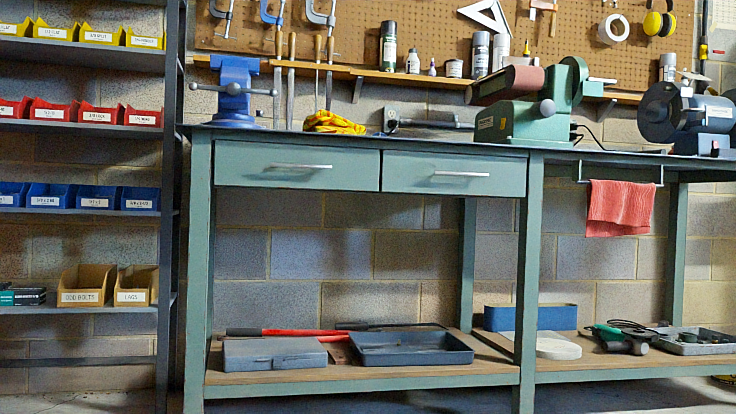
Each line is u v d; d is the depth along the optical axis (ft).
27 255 6.282
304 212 7.002
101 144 6.430
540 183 5.683
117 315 6.516
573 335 7.173
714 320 8.518
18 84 6.214
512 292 7.708
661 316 8.291
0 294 5.474
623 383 7.532
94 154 6.415
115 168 6.481
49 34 5.402
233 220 6.800
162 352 5.692
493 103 6.769
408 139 5.170
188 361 4.918
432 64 7.071
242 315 6.855
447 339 6.471
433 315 7.440
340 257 7.124
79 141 6.375
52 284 6.347
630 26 7.941
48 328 6.349
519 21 7.533
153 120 5.642
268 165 5.037
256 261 6.878
